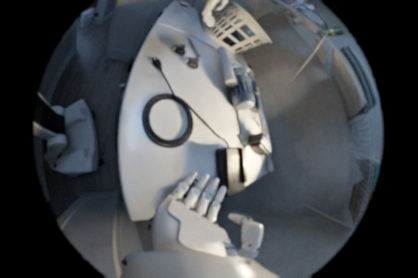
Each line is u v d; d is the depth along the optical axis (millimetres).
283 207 618
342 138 329
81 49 412
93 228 149
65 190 280
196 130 314
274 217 637
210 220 123
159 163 231
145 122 223
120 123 189
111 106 863
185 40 361
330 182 364
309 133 549
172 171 246
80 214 175
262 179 814
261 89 853
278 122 745
